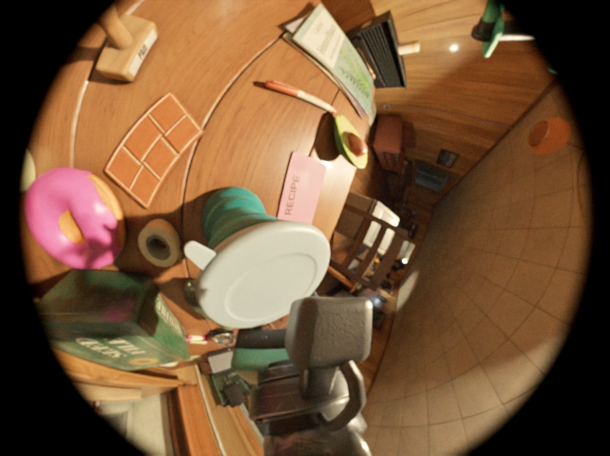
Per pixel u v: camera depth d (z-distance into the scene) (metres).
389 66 0.266
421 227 3.997
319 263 0.075
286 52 0.059
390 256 0.586
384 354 0.935
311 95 0.127
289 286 0.064
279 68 0.075
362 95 0.175
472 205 0.708
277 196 0.171
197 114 0.056
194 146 0.073
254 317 0.054
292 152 0.158
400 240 0.562
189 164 0.078
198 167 0.086
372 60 0.272
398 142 1.227
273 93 0.096
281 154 0.149
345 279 1.512
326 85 0.129
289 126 0.136
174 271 0.085
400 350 0.710
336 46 0.068
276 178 0.159
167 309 0.063
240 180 0.127
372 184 2.346
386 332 1.562
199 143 0.075
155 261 0.053
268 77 0.077
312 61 0.085
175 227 0.082
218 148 0.093
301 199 0.199
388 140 1.334
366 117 0.239
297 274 0.065
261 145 0.126
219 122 0.079
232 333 0.180
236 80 0.059
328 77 0.120
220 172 0.106
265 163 0.140
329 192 0.244
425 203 3.910
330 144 0.197
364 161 0.208
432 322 0.613
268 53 0.051
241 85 0.067
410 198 4.526
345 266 0.716
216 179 0.106
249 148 0.118
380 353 0.999
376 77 0.419
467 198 0.883
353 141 0.173
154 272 0.059
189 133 0.058
